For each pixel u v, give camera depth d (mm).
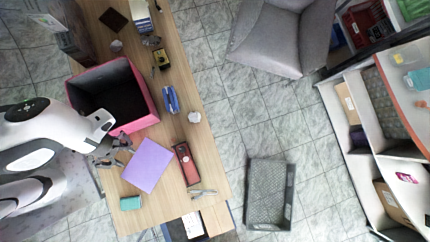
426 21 1324
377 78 1685
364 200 2042
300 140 2172
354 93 1804
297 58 1791
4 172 478
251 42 1755
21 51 2017
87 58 1066
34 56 2021
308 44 1637
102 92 1136
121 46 1171
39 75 2000
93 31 1190
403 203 1708
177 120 1168
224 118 2124
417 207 1714
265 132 2147
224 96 2156
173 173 1127
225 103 2147
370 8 1874
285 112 2198
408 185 1734
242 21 1508
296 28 1815
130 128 994
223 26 2263
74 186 1111
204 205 1120
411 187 1734
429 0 1331
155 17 1239
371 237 2106
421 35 1700
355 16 1843
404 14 1421
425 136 1345
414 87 1319
